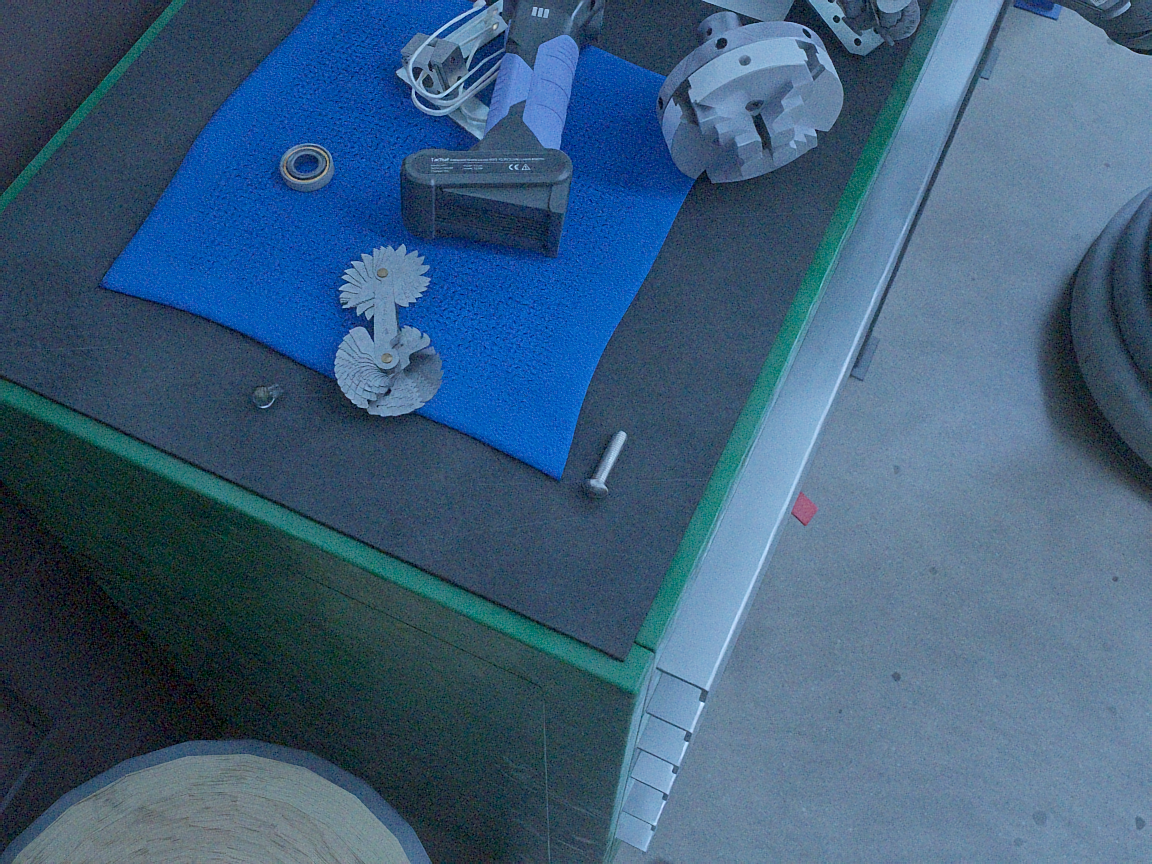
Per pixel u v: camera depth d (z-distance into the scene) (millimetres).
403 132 736
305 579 677
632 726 648
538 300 680
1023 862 1483
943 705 1573
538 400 648
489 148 672
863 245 769
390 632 691
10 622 1001
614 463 628
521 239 677
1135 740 1555
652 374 661
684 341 671
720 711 1565
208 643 991
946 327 1846
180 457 634
